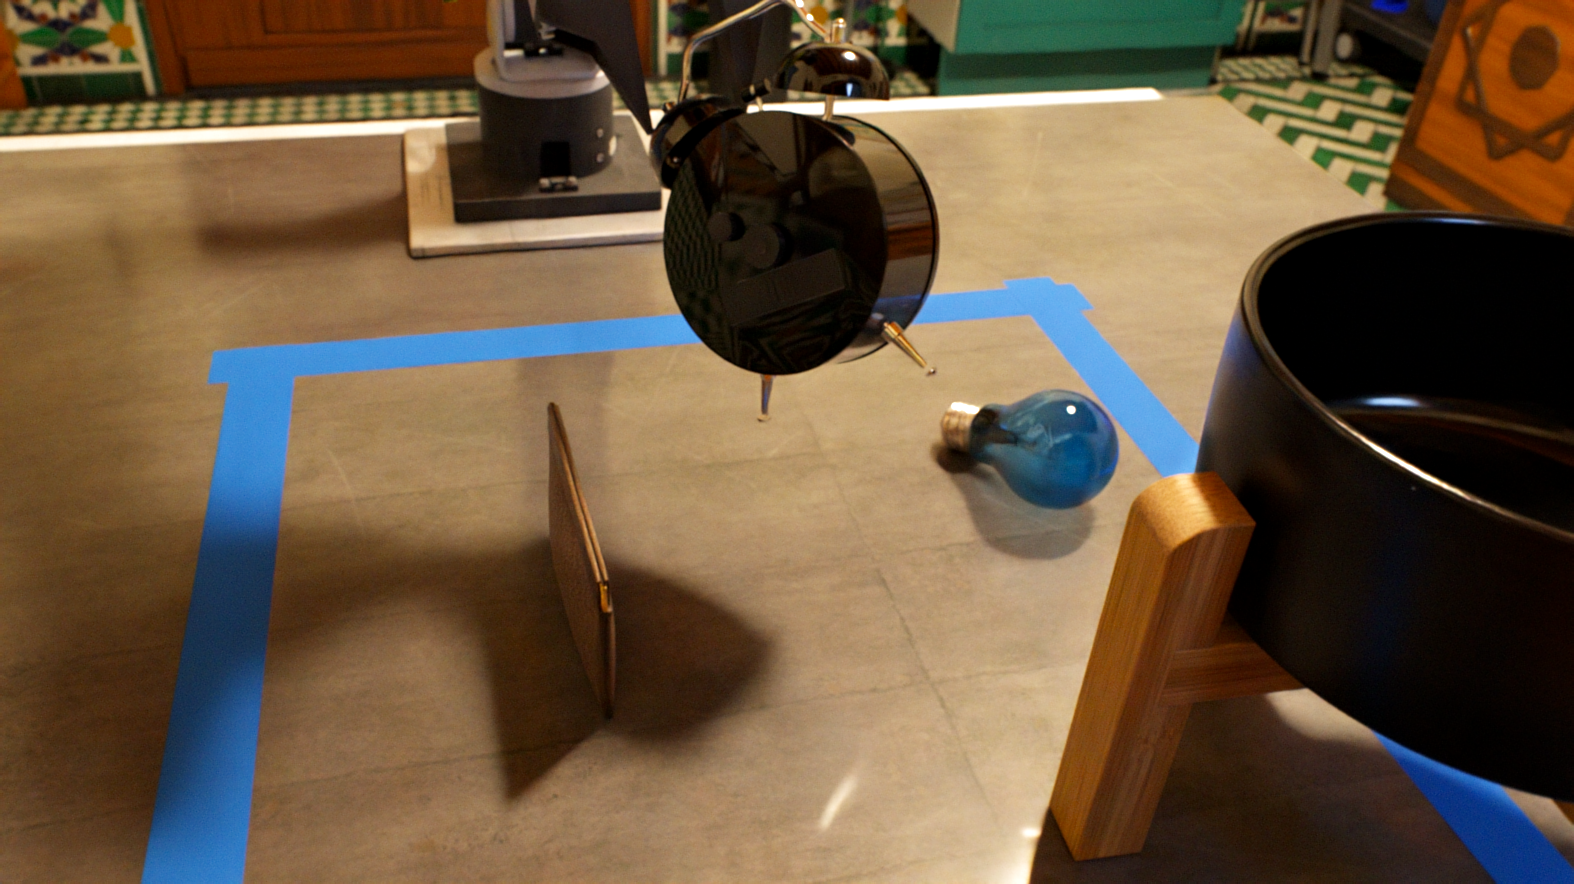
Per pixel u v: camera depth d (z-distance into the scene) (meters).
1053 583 0.605
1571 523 0.469
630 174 0.899
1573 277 0.478
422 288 0.800
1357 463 0.353
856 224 0.494
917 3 3.240
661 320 0.784
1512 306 0.492
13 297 0.765
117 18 2.859
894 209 0.497
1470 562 0.337
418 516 0.620
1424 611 0.352
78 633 0.545
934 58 3.422
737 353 0.533
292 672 0.534
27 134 2.759
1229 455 0.410
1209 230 0.930
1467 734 0.363
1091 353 0.779
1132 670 0.418
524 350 0.747
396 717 0.517
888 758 0.513
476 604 0.572
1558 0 2.380
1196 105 1.140
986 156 1.020
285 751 0.500
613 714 0.524
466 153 0.913
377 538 0.605
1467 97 2.613
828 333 0.509
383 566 0.590
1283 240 0.451
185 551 0.591
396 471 0.648
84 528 0.600
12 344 0.724
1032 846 0.482
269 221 0.863
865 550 0.617
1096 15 3.095
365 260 0.826
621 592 0.584
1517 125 2.500
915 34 3.369
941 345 0.778
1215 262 0.889
